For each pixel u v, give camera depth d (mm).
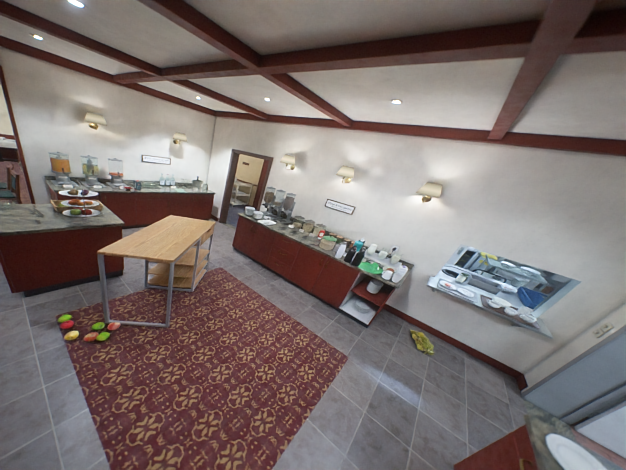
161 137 3714
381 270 2320
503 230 2024
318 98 1971
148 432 1219
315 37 1076
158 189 3702
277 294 2693
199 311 2162
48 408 1230
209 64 1705
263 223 3011
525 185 1886
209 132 4269
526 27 727
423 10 774
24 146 2687
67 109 2785
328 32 1015
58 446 1098
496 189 2001
